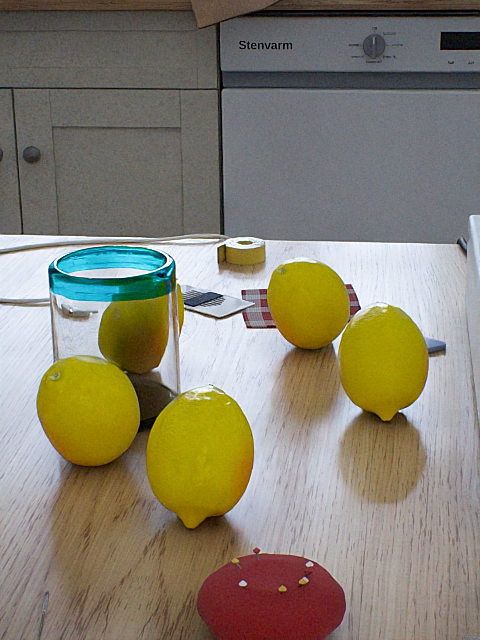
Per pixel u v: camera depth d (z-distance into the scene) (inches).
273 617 23.28
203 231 95.99
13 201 97.11
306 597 23.73
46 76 93.62
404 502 29.62
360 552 27.48
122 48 92.54
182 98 92.87
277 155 92.69
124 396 30.72
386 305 34.05
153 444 28.27
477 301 35.26
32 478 31.07
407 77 90.55
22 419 34.44
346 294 38.57
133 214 96.58
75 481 30.89
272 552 27.54
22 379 37.16
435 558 27.20
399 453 32.11
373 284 45.18
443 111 90.15
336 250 49.28
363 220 93.47
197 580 26.49
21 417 34.57
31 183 96.46
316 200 93.42
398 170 91.94
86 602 25.76
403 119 90.69
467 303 40.00
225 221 94.85
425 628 24.70
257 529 28.51
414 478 30.78
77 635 24.65
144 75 92.68
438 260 47.83
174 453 27.76
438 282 45.30
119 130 94.57
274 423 33.96
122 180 95.81
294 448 32.47
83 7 90.03
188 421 27.94
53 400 30.16
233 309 42.56
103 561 27.28
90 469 31.49
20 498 30.09
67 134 95.18
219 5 87.24
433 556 27.28
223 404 28.42
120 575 26.73
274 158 92.79
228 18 86.51
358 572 26.70
